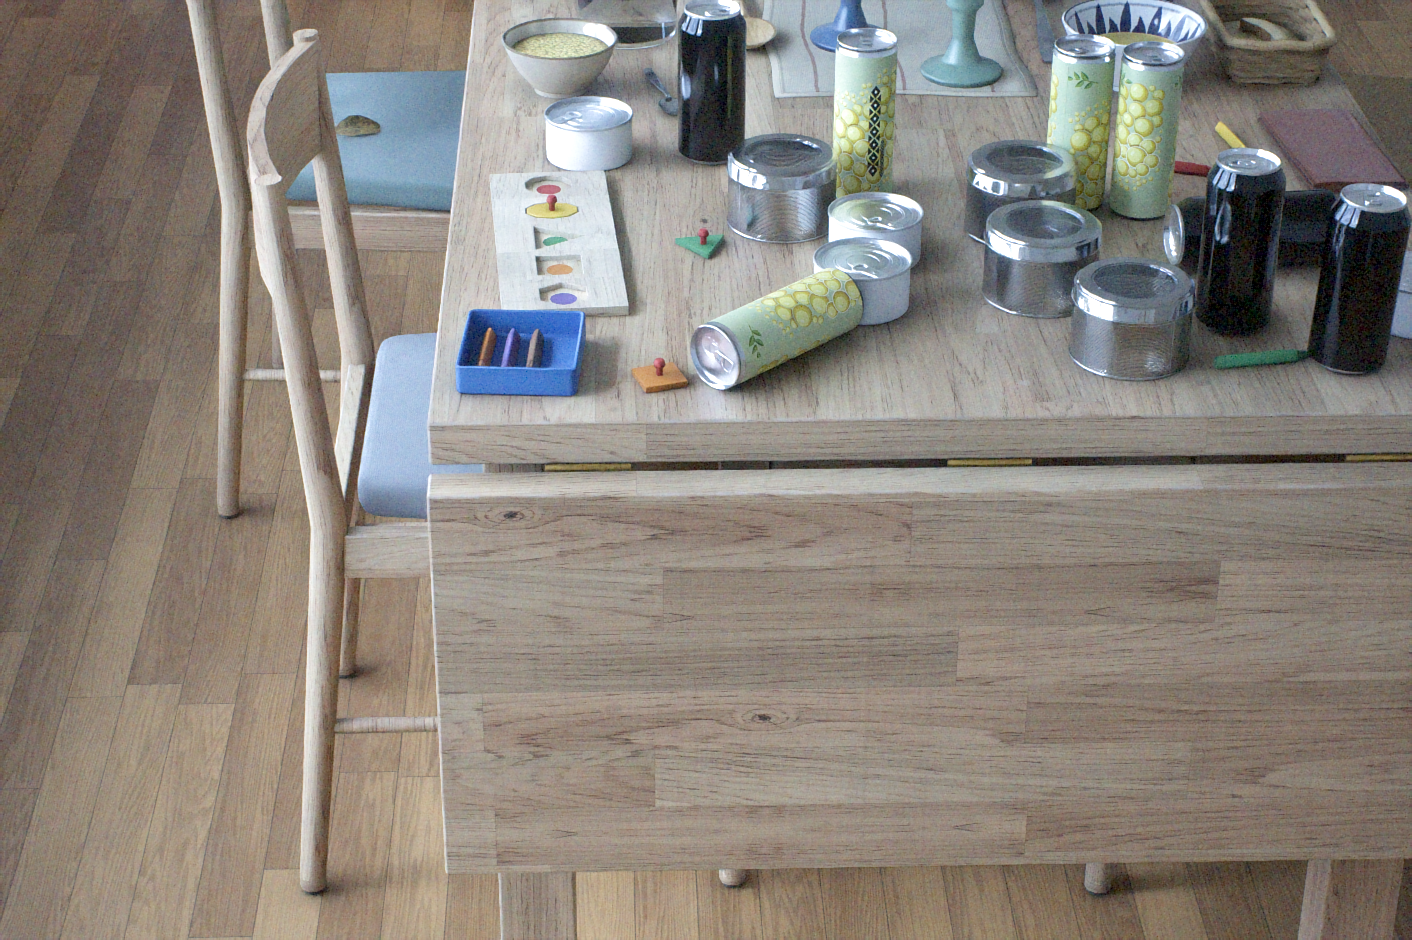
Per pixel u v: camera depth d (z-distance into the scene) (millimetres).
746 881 2975
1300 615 2351
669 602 2322
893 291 2434
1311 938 2688
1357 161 2736
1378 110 3638
